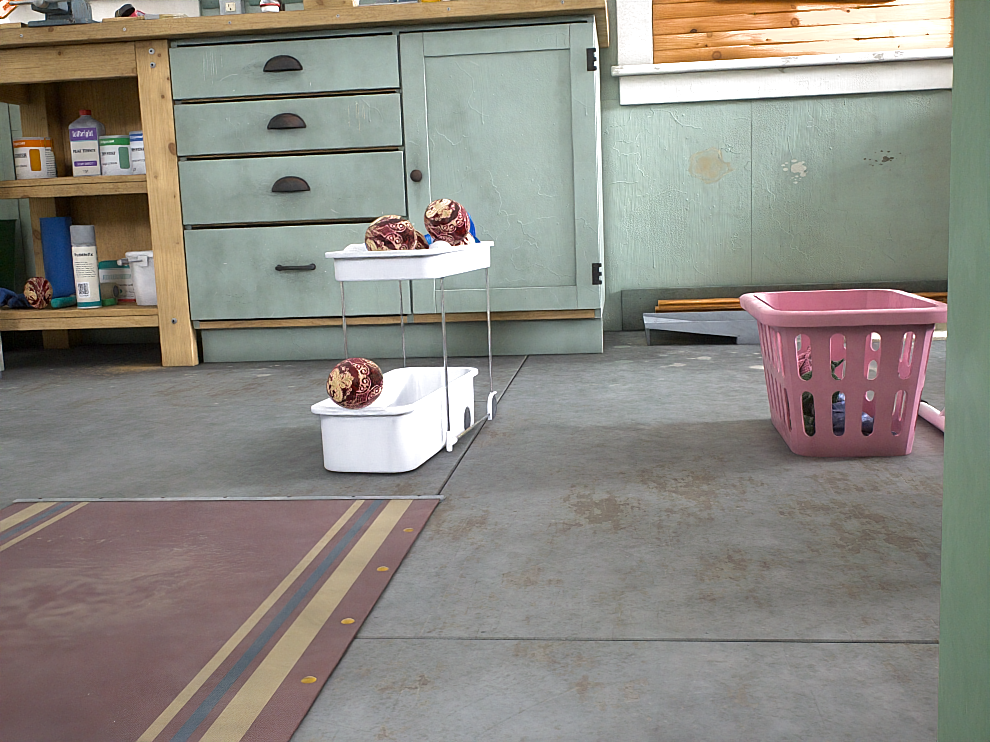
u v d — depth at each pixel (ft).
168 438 6.287
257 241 9.257
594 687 2.780
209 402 7.512
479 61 8.832
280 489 4.979
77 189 9.576
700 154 10.627
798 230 10.630
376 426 5.138
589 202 8.884
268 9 9.338
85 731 2.616
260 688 2.818
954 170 1.126
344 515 4.442
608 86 10.629
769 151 10.548
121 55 9.146
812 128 10.470
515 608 3.362
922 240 10.511
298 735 2.582
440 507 4.566
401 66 8.892
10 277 11.232
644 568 3.689
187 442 6.149
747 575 3.579
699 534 4.048
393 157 9.013
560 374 8.180
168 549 4.070
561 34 8.707
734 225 10.694
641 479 4.906
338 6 8.870
